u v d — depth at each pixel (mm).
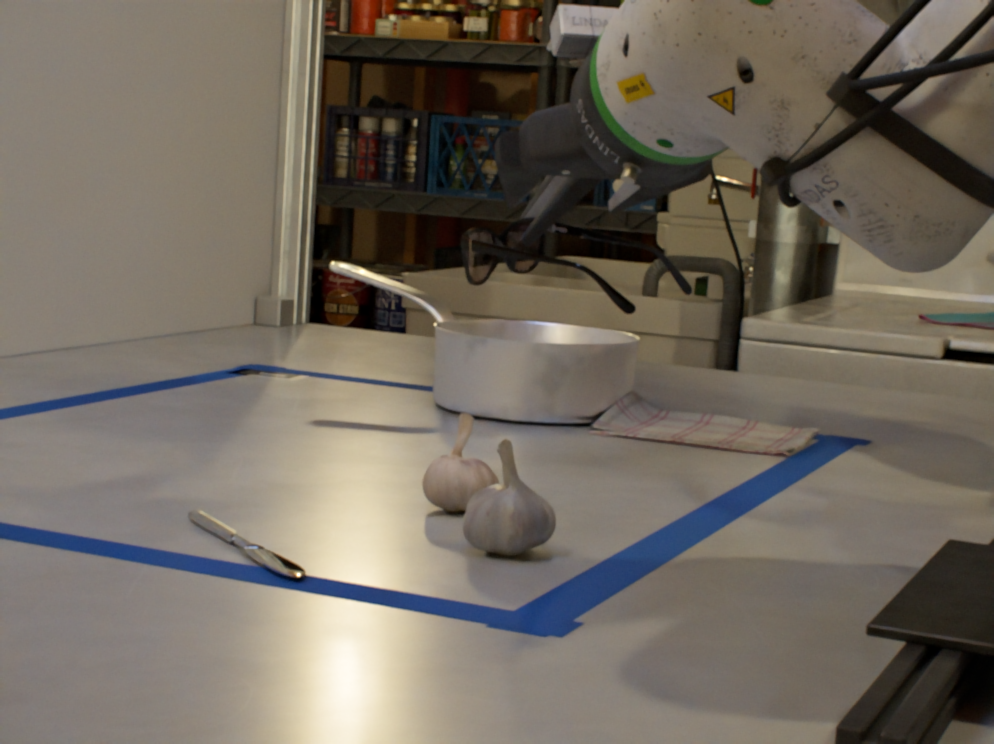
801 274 3026
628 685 936
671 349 3311
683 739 857
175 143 2238
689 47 990
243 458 1486
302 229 2468
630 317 3326
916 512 1450
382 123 5481
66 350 2068
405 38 5307
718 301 3320
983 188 996
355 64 5991
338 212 6335
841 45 987
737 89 994
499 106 6082
